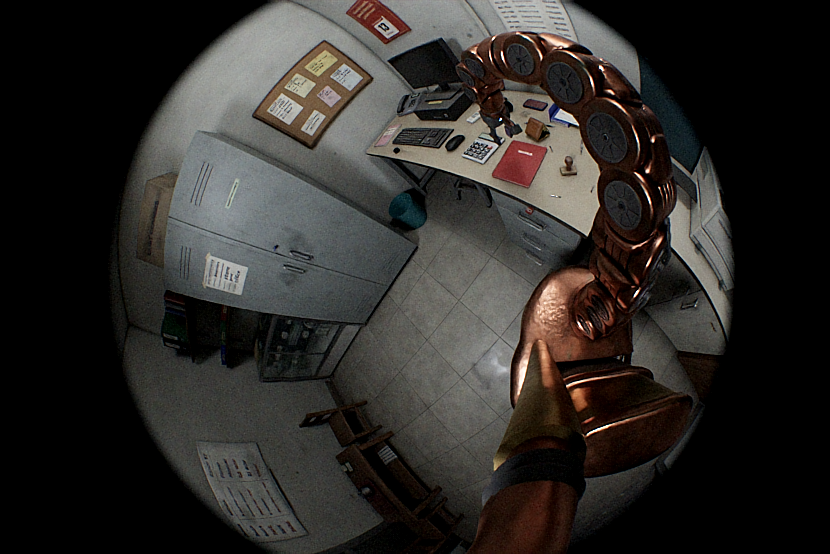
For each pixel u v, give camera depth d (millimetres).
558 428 57
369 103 1027
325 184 1255
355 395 1773
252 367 1388
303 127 868
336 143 1106
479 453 987
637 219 96
